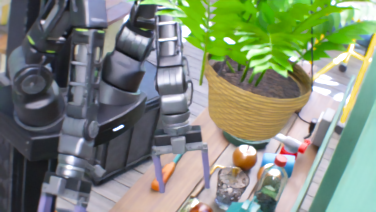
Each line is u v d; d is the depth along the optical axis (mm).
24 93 1467
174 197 1643
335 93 4417
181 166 1774
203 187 1691
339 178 2654
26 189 1990
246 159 1784
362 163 921
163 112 1331
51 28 1360
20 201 1996
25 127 1545
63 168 1289
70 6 1310
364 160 917
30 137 1523
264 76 998
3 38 3047
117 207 1553
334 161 2631
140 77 1772
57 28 1383
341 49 1006
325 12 837
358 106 2478
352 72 4836
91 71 1292
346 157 2598
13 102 1531
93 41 1283
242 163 1787
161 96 1325
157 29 1371
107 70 1743
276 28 854
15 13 1648
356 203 954
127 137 2915
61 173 1288
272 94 953
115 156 2915
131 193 1615
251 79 963
